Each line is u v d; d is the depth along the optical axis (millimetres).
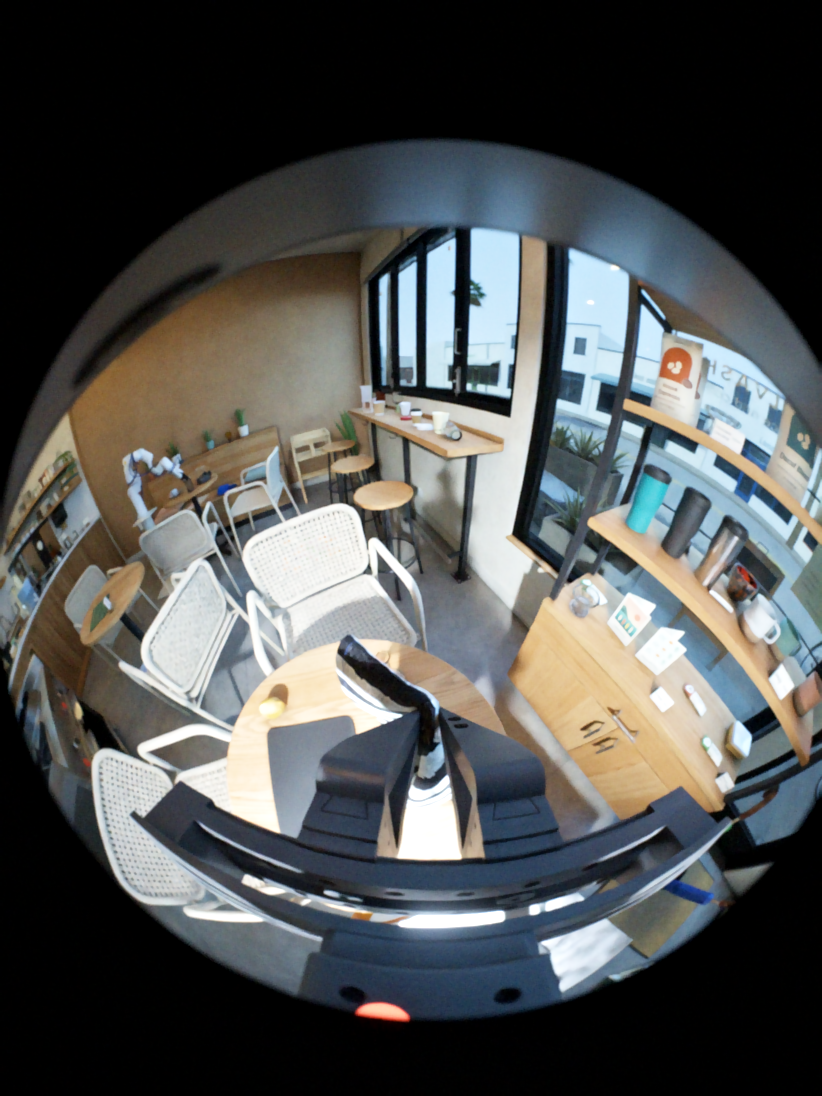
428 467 1945
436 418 1183
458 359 1228
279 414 2279
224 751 867
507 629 1510
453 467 1639
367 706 167
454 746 82
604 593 839
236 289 939
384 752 66
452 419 1435
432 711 112
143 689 954
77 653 716
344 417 2493
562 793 826
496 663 1348
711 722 425
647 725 516
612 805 669
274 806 300
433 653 1394
